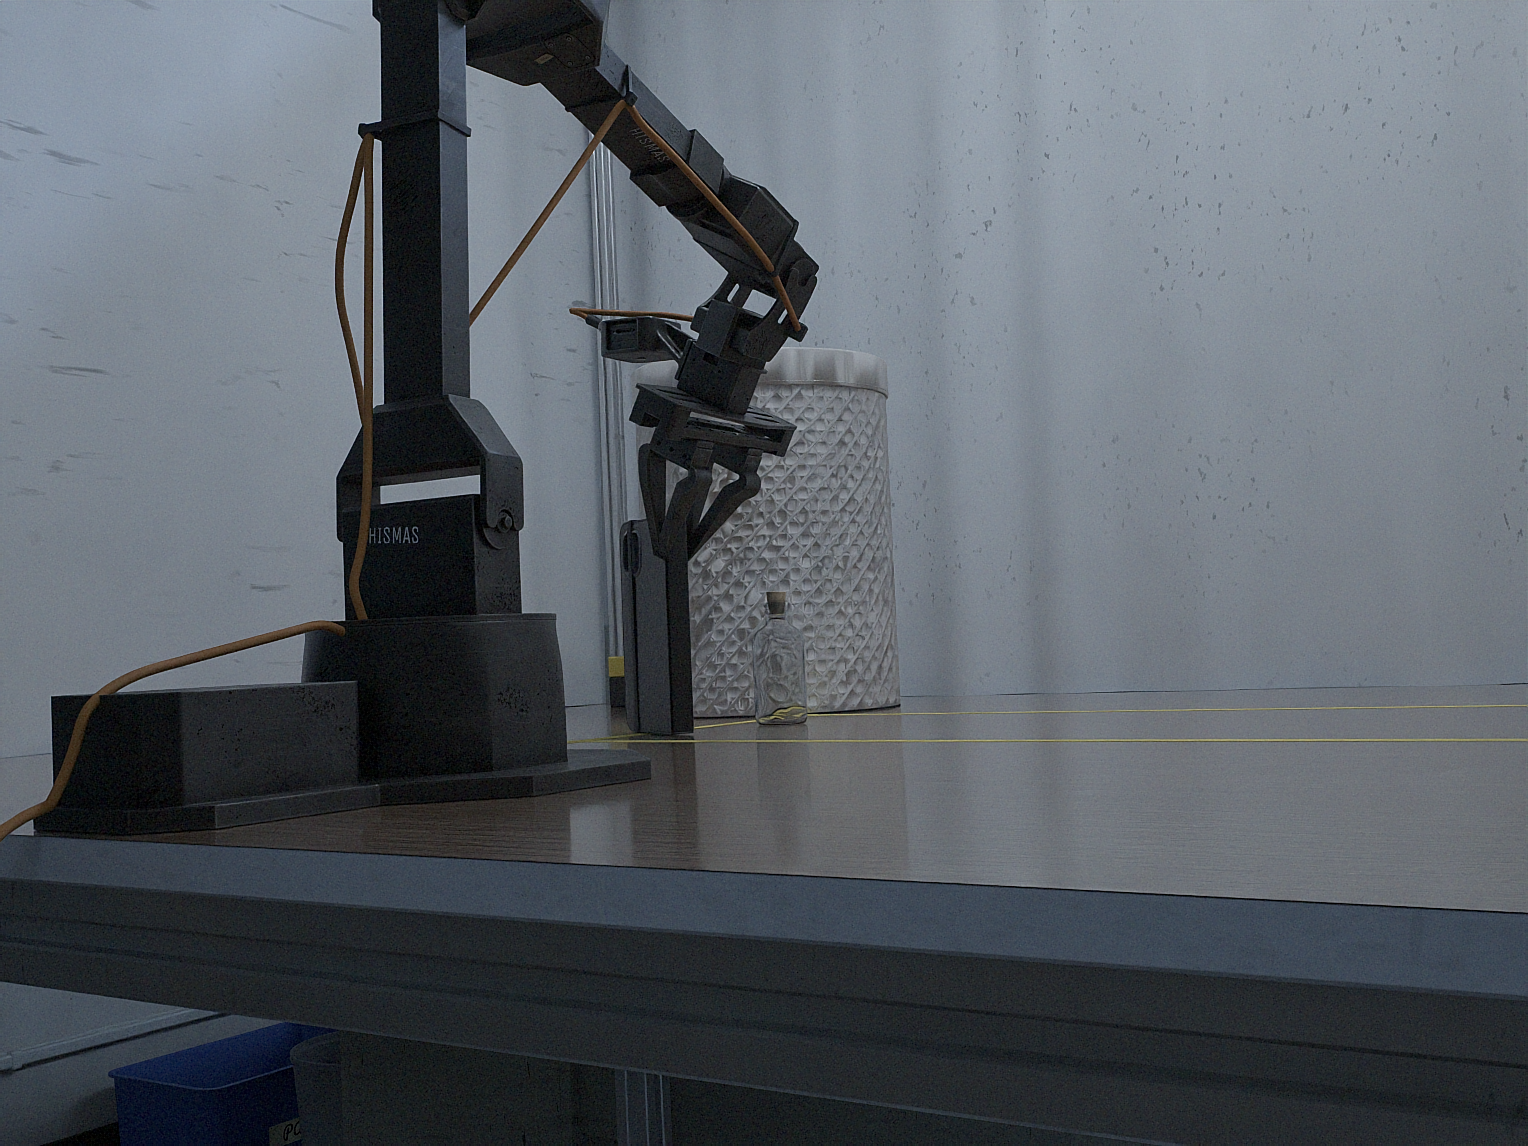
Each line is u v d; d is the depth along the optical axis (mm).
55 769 681
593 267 1923
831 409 1413
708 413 1099
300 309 1561
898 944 432
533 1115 2075
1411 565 1412
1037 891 410
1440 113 1409
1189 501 1529
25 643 1305
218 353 1474
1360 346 1453
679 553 1163
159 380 1430
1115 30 1589
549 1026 513
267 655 1491
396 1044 2208
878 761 841
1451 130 1406
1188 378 1531
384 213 838
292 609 1520
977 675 1644
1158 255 1557
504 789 725
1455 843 453
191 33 1473
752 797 678
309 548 1546
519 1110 2087
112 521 1389
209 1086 2794
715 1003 489
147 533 1413
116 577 1389
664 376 1430
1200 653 1520
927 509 1693
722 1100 1935
